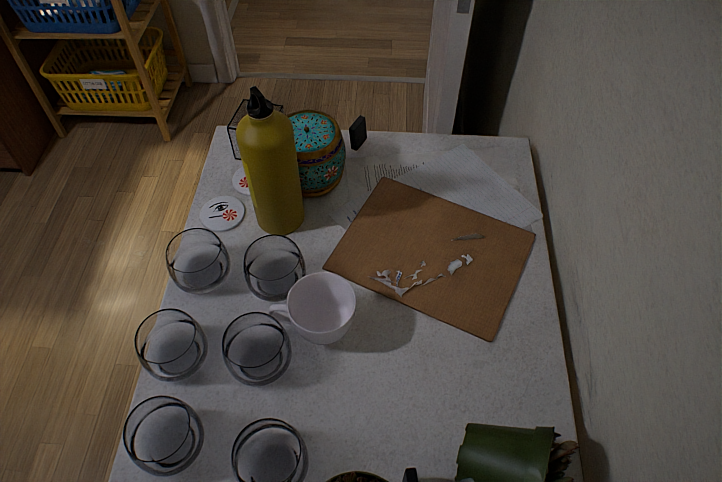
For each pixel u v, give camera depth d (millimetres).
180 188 1978
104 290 1728
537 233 890
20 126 1945
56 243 1838
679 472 486
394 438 701
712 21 467
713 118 463
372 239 879
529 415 716
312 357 767
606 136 698
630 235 617
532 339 780
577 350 764
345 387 741
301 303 780
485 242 874
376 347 776
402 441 698
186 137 2133
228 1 2705
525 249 867
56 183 2000
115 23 1754
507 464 595
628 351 606
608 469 638
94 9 1695
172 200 1945
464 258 855
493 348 773
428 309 806
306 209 923
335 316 795
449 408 723
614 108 676
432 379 747
